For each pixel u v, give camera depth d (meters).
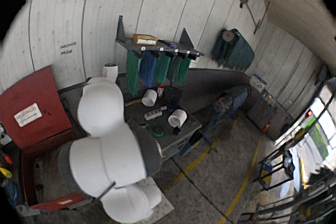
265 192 1.445
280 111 2.605
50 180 0.360
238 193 1.418
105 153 0.135
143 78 0.801
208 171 1.661
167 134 0.904
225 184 1.528
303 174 1.903
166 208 0.575
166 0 0.530
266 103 2.672
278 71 2.279
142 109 1.025
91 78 0.365
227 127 2.659
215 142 2.179
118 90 0.224
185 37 0.886
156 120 0.979
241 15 1.075
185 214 1.076
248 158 2.076
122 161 0.143
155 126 0.909
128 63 0.668
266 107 2.682
